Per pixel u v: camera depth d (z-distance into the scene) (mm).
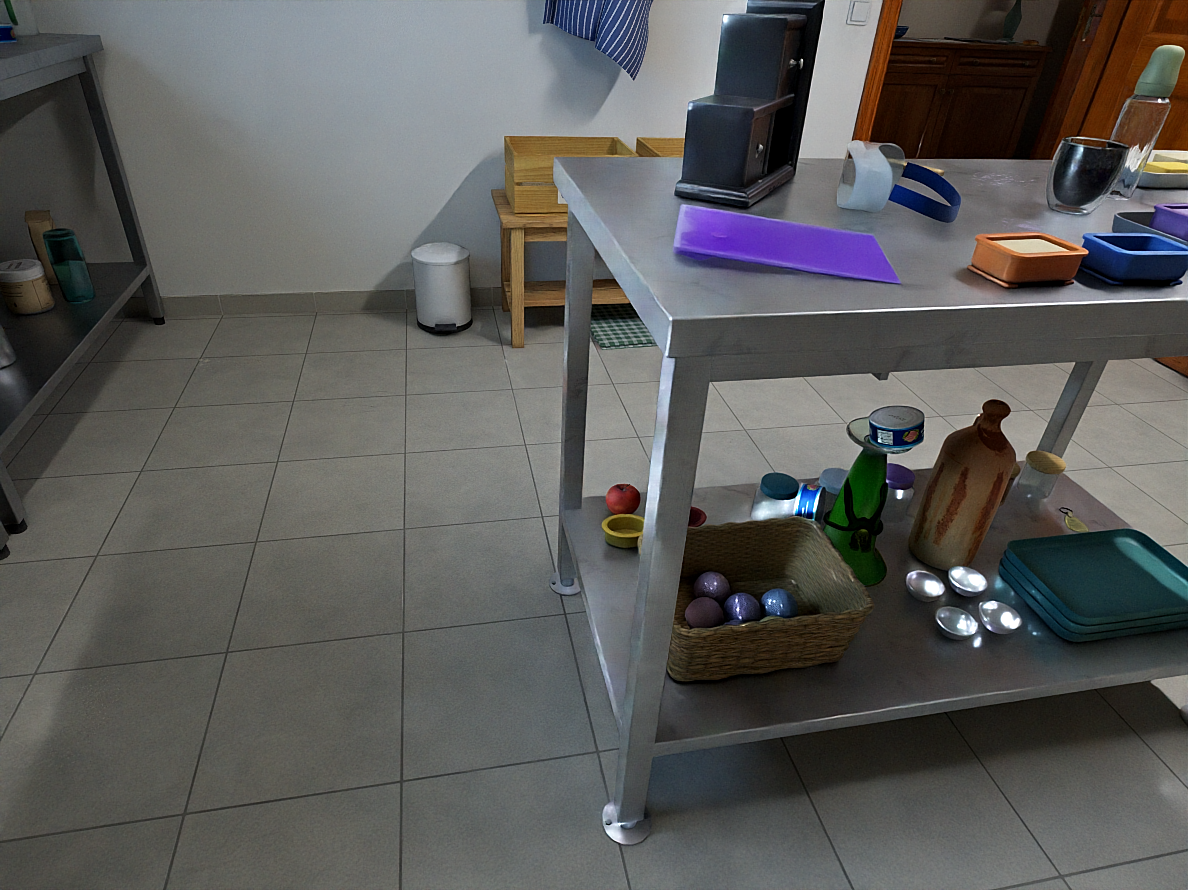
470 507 1837
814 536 1276
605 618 1245
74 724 1278
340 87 2417
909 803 1227
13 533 1675
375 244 2711
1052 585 1304
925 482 1631
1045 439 1687
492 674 1409
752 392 2415
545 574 1648
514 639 1485
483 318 2815
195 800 1174
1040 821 1211
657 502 803
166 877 1075
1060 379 2604
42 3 2152
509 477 1952
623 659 1172
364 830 1146
